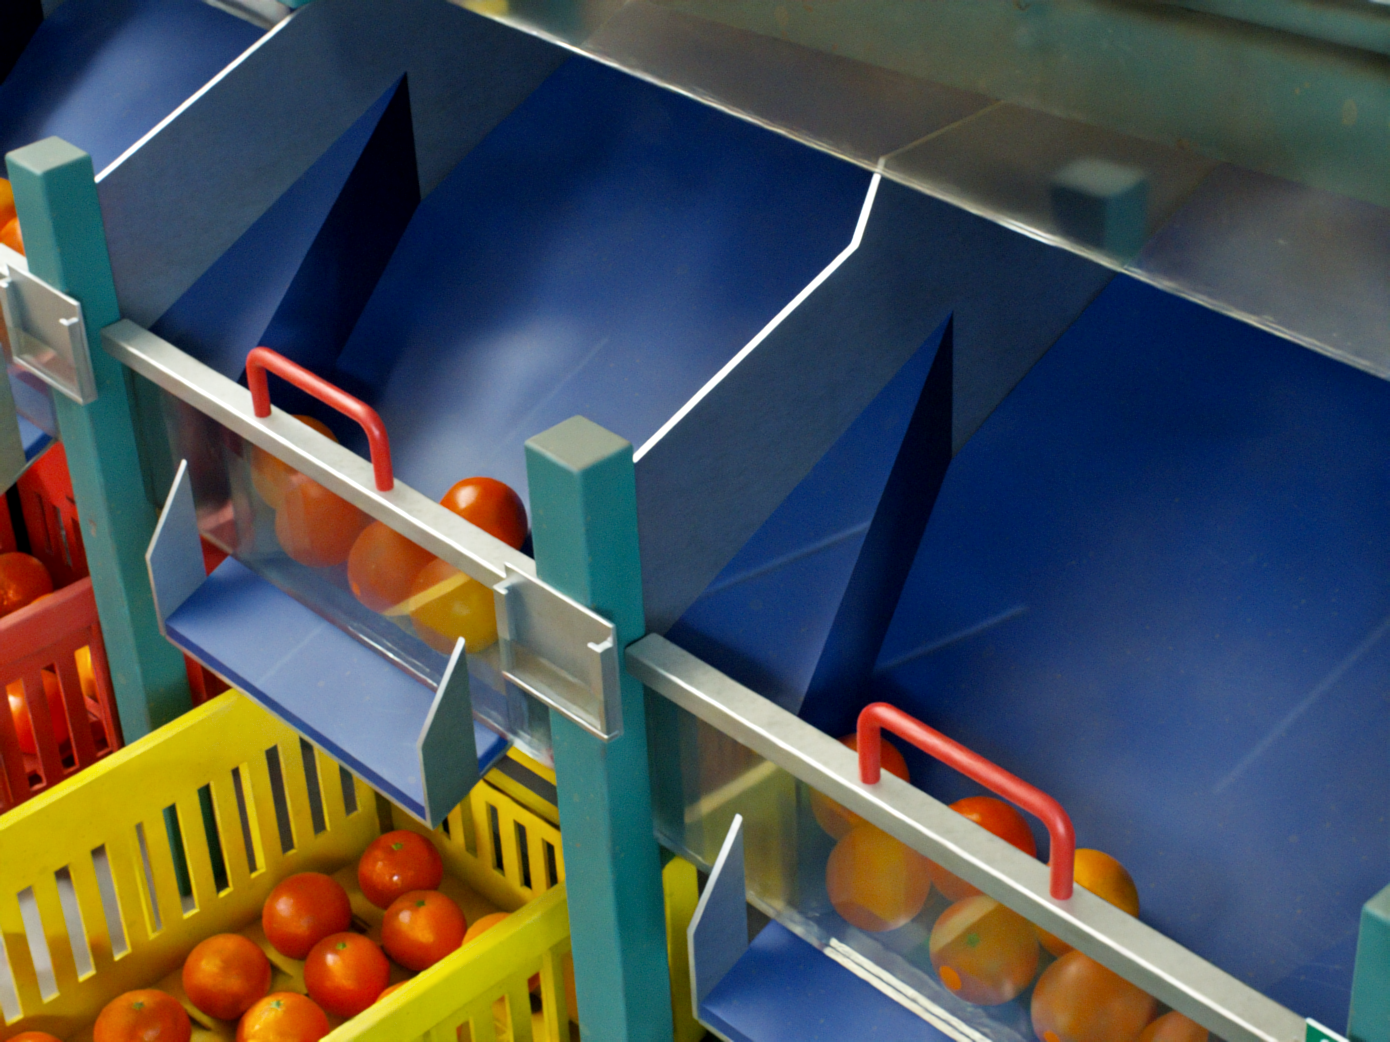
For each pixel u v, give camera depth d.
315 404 1.639
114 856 1.629
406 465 1.578
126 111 1.898
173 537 1.549
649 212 1.636
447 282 1.663
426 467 1.571
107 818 1.614
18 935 1.597
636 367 1.558
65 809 1.587
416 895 1.686
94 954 1.648
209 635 1.548
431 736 1.386
